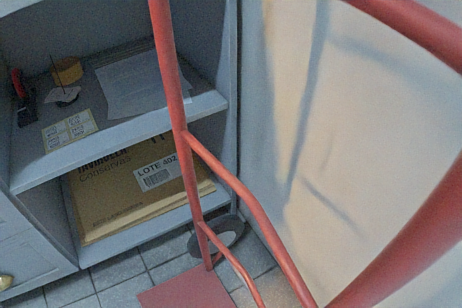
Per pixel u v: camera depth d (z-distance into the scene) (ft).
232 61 2.042
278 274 3.019
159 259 3.168
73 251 2.720
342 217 1.748
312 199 2.000
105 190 3.261
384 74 1.093
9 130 2.159
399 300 1.456
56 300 2.750
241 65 2.161
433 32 0.254
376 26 1.023
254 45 1.891
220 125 2.694
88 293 2.846
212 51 2.215
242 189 1.258
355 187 1.539
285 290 2.888
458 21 0.703
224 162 3.004
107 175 3.416
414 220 0.357
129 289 2.910
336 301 0.651
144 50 3.018
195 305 2.784
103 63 2.875
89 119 2.229
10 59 2.528
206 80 2.550
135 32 3.165
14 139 2.108
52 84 2.662
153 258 3.176
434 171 1.026
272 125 2.111
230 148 2.694
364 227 1.579
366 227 1.562
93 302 2.778
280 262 1.040
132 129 2.131
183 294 2.868
